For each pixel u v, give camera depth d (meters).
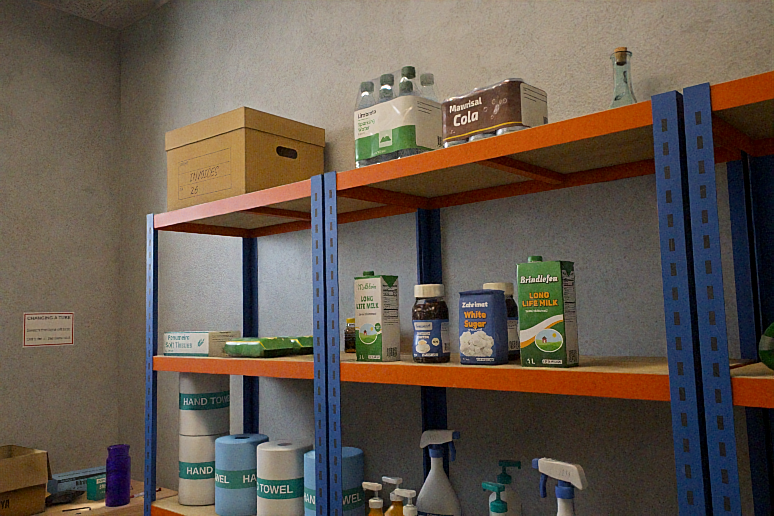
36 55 2.856
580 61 1.605
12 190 2.741
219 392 2.045
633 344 1.487
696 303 1.056
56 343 2.815
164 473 2.714
